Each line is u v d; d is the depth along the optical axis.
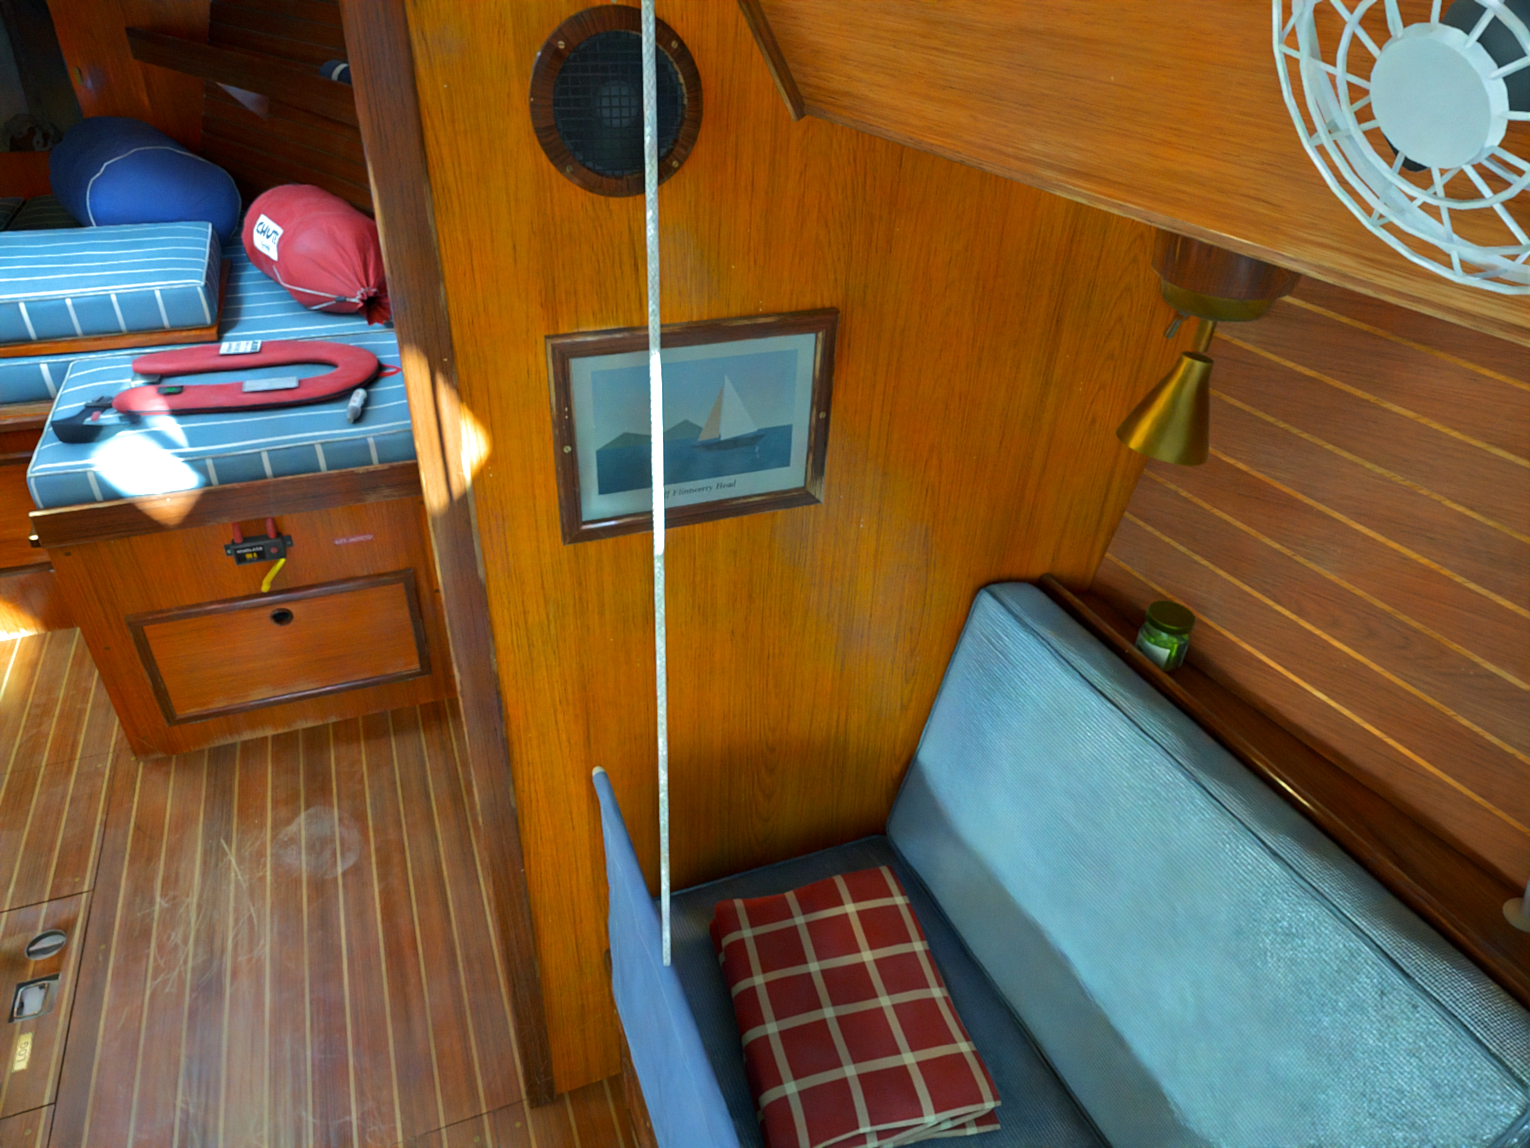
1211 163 0.559
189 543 1.909
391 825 2.012
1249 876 0.950
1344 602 1.099
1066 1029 1.164
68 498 1.790
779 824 1.420
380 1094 1.573
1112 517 1.327
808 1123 1.072
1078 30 0.568
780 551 1.148
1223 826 0.977
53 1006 1.669
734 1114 1.140
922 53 0.695
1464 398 0.981
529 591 1.052
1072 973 1.152
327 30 2.748
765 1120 1.086
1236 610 1.207
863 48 0.747
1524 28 0.253
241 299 2.463
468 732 1.114
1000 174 0.716
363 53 0.735
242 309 2.403
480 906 1.865
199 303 2.223
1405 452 1.031
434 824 2.019
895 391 1.086
